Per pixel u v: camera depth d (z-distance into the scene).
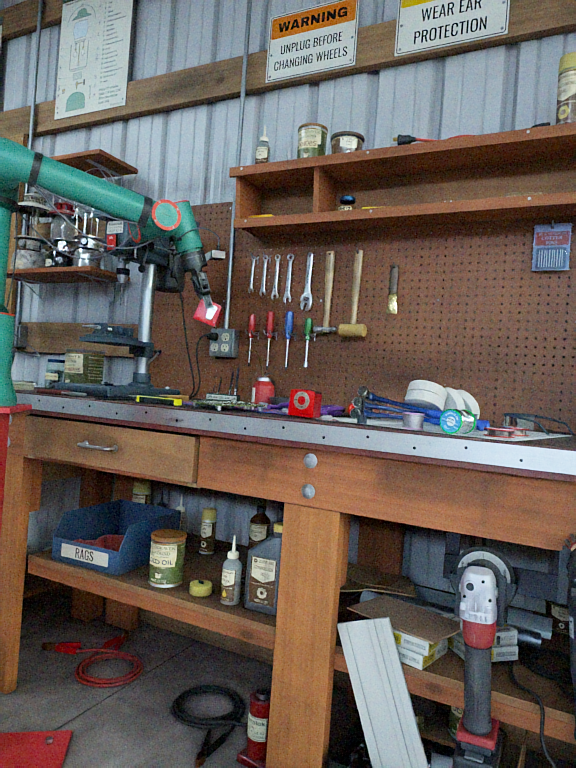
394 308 1.818
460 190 1.759
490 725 1.031
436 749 1.374
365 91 1.991
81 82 2.575
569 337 1.618
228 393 2.133
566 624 1.447
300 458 1.309
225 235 2.165
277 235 2.062
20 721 1.607
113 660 1.985
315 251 1.991
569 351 1.616
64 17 2.641
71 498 2.566
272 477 1.341
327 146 2.051
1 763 1.413
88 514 1.874
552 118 1.714
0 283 1.416
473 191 1.741
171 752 1.521
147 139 2.438
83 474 2.310
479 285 1.735
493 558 1.086
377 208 1.724
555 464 1.039
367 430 1.204
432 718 1.422
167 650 2.086
